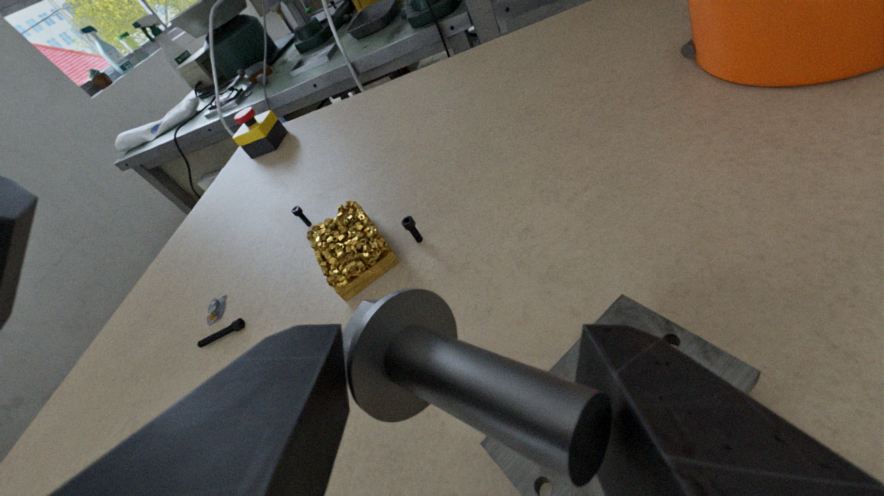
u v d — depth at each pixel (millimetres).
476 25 796
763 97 365
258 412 65
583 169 399
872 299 230
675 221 316
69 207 1860
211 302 501
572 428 63
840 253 253
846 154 295
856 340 220
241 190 725
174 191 1306
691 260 289
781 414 212
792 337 233
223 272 553
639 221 330
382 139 629
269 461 56
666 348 82
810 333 231
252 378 73
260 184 708
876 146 290
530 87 550
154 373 462
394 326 100
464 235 405
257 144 784
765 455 57
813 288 246
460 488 251
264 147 787
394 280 403
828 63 330
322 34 1131
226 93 1169
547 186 403
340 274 396
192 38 2679
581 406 65
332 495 281
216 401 67
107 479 54
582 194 377
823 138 312
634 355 79
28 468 440
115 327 574
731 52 367
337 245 425
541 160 435
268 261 525
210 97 1290
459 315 341
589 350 86
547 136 459
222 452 58
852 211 267
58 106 1899
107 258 1962
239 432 61
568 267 328
